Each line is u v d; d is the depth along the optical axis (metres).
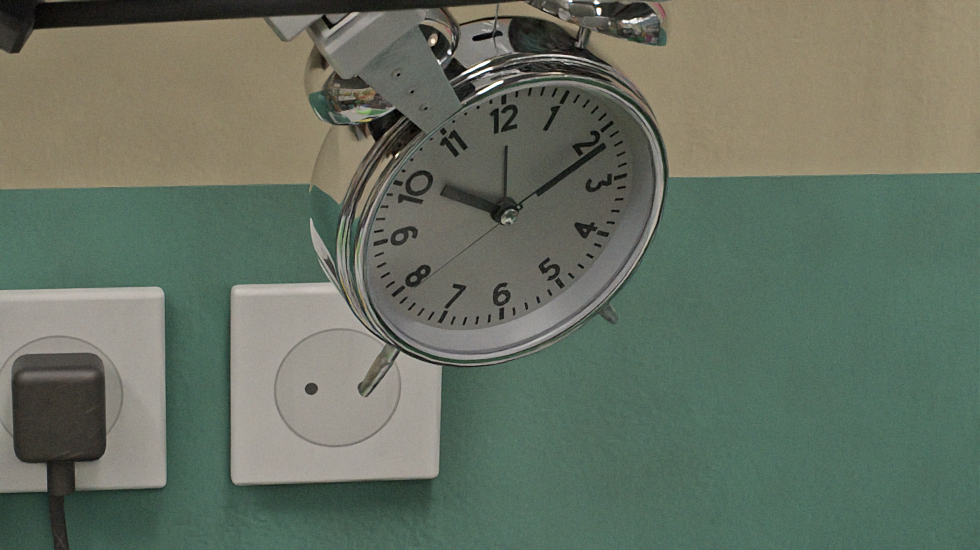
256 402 1.023
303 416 1.028
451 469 1.063
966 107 1.051
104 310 0.999
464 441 1.060
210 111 0.997
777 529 1.099
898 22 1.034
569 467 1.072
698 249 1.050
